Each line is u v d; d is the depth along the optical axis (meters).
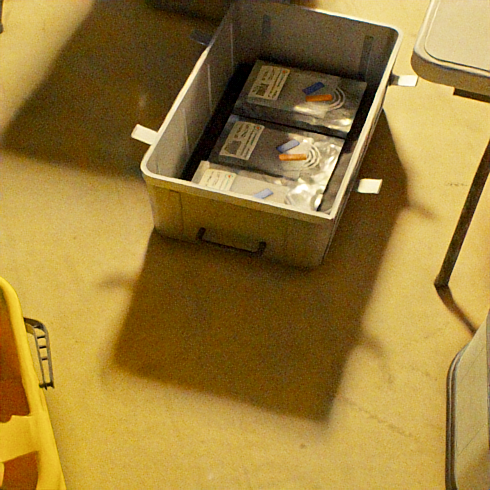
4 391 1.778
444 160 2.124
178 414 1.777
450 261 1.884
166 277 1.943
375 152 2.133
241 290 1.929
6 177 2.079
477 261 1.975
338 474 1.714
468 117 2.197
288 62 2.204
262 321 1.890
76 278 1.938
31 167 2.095
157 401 1.791
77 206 2.038
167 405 1.786
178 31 2.339
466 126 2.182
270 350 1.854
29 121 2.170
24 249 1.975
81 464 1.717
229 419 1.773
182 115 1.924
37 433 1.306
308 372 1.829
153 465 1.719
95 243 1.986
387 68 1.942
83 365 1.830
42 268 1.950
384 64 2.115
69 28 2.342
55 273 1.944
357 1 2.413
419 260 1.975
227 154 2.052
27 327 1.609
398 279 1.948
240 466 1.721
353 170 1.926
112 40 2.319
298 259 1.914
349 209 2.044
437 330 1.883
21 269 1.948
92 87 2.231
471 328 1.887
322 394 1.804
